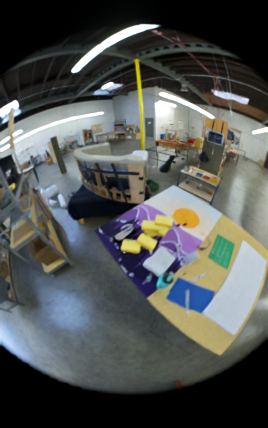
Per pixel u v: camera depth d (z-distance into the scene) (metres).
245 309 0.315
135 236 0.975
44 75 1.169
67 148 8.454
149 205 1.249
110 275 1.538
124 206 2.147
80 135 8.756
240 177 3.638
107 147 2.479
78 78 2.606
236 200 2.535
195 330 0.366
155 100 6.012
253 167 5.077
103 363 0.442
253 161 6.575
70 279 1.462
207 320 0.397
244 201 2.477
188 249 0.834
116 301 1.242
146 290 0.643
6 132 3.653
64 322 0.909
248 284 0.457
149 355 0.576
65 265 1.640
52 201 2.766
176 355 0.501
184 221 1.049
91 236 2.085
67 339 0.687
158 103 6.340
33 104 3.139
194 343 0.595
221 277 0.605
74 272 1.558
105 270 1.598
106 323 0.990
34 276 1.401
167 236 0.948
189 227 0.992
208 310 0.440
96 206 2.108
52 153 6.044
